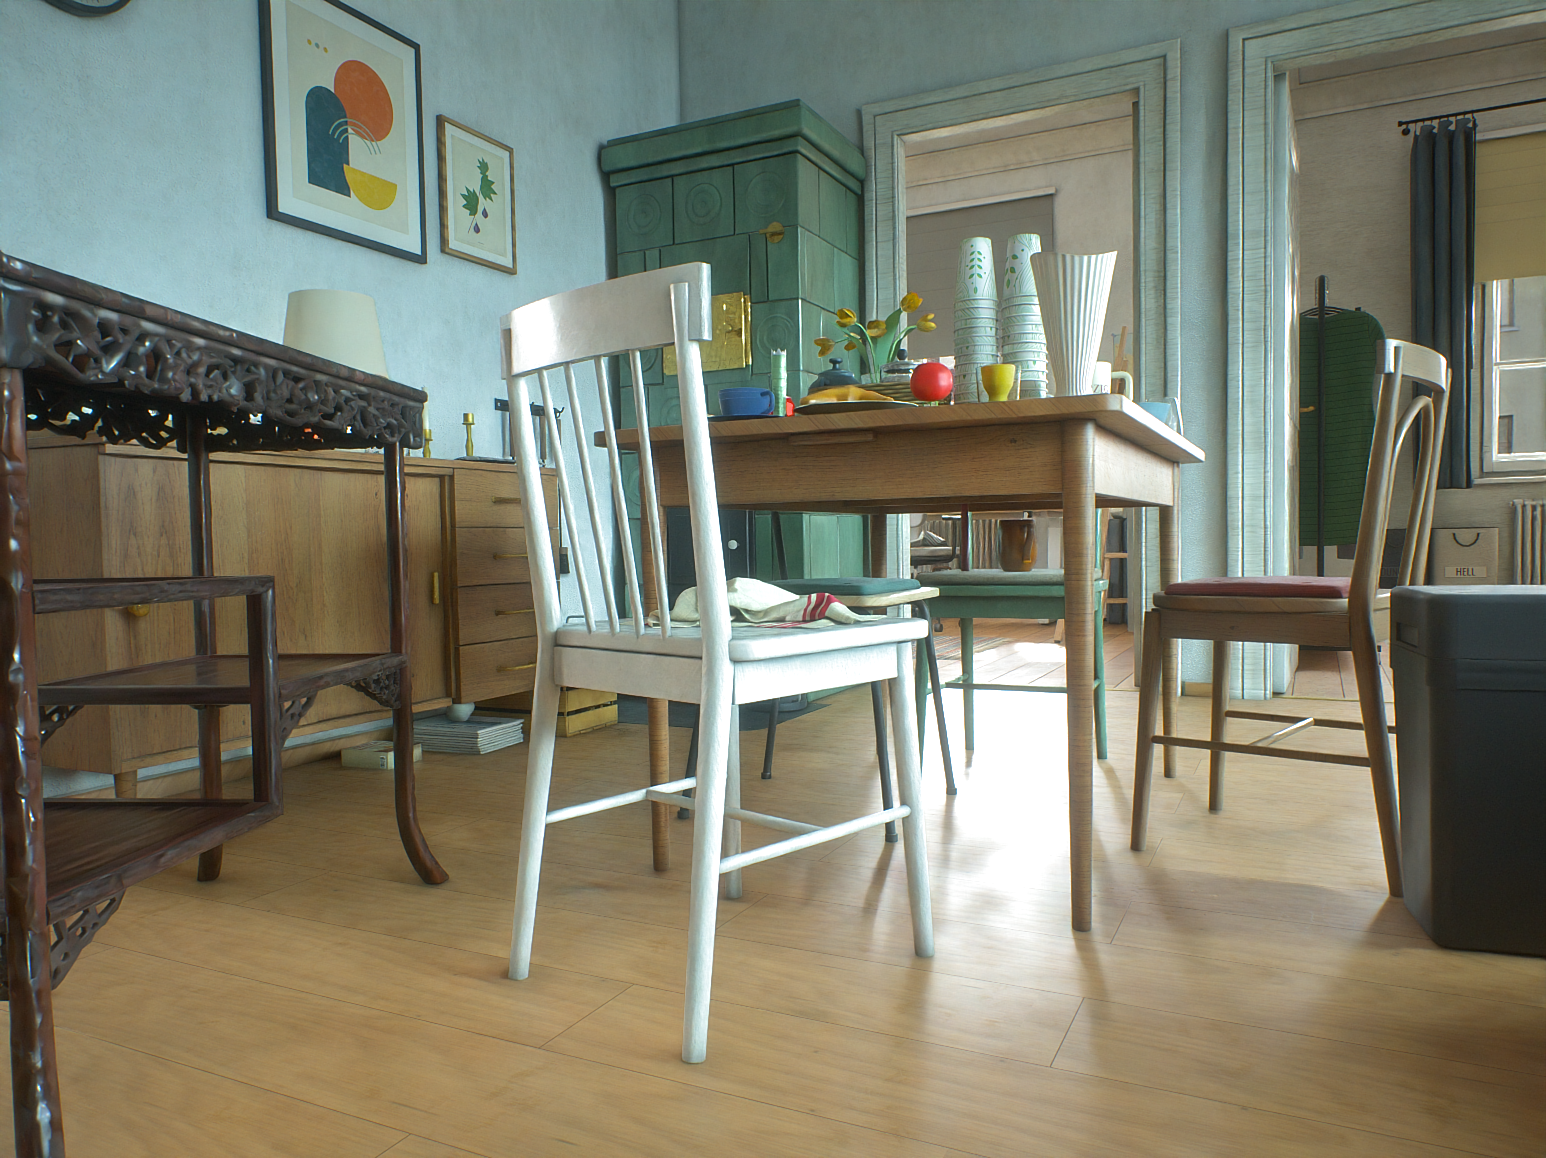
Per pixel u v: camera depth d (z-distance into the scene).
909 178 7.962
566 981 1.402
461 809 2.324
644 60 4.301
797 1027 1.258
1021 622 7.030
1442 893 1.457
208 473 1.796
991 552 7.840
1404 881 1.617
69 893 1.024
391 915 1.665
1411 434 6.643
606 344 1.227
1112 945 1.491
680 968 1.437
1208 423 3.682
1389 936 1.507
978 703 3.661
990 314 1.892
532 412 3.681
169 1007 1.347
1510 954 1.438
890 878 1.800
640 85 4.275
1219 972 1.394
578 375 3.919
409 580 2.647
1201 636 1.859
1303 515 4.590
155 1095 1.130
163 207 2.508
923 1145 1.010
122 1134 1.057
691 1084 1.131
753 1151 1.005
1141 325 3.751
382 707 2.571
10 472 0.963
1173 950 1.469
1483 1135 1.012
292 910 1.697
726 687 1.202
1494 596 1.415
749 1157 0.995
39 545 2.043
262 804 1.358
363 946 1.538
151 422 1.716
